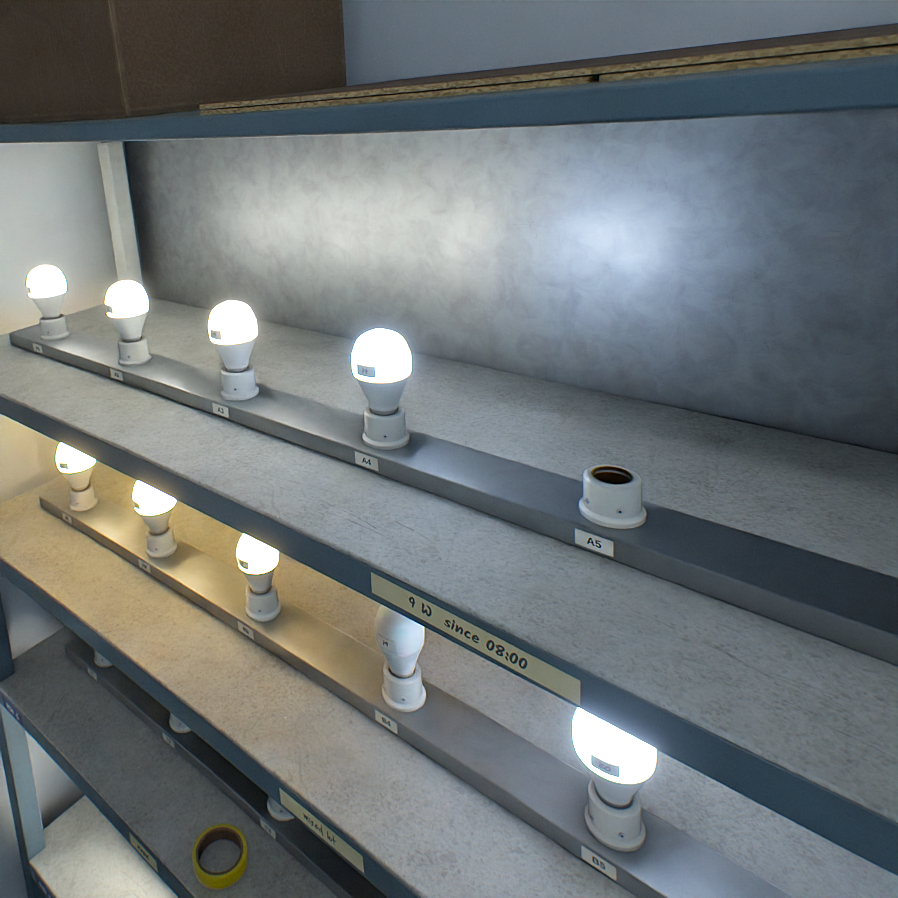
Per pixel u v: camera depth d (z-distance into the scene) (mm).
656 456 793
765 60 429
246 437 914
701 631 561
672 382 891
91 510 1376
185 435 936
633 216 873
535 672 567
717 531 632
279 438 903
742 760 477
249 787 1194
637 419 873
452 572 641
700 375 869
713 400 866
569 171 910
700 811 784
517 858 753
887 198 722
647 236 869
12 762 1533
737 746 478
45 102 951
